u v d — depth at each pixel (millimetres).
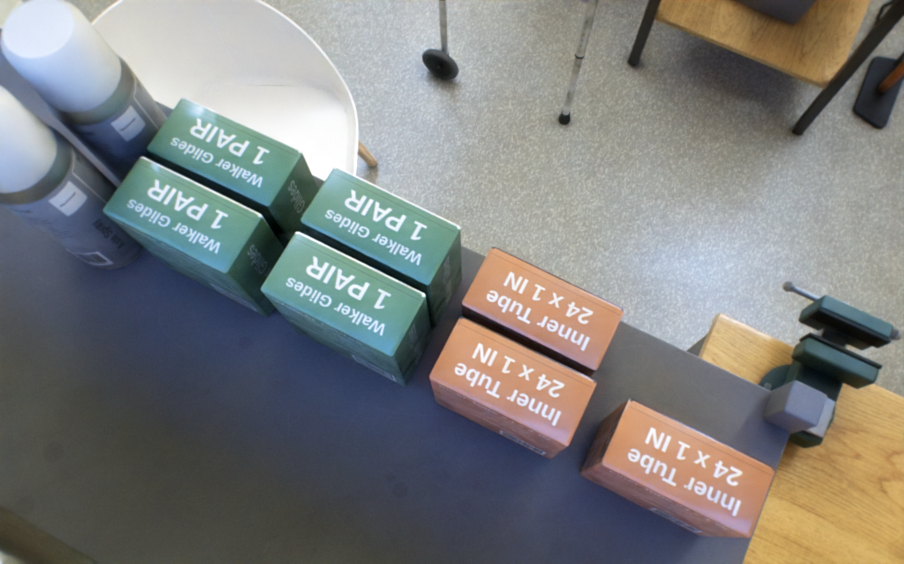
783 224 2297
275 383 570
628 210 2306
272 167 503
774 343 1261
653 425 464
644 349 580
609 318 484
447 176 2335
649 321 2202
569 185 2330
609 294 2225
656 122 2398
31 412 562
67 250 600
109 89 480
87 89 466
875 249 2275
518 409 466
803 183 2339
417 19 2506
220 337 580
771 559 1159
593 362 475
